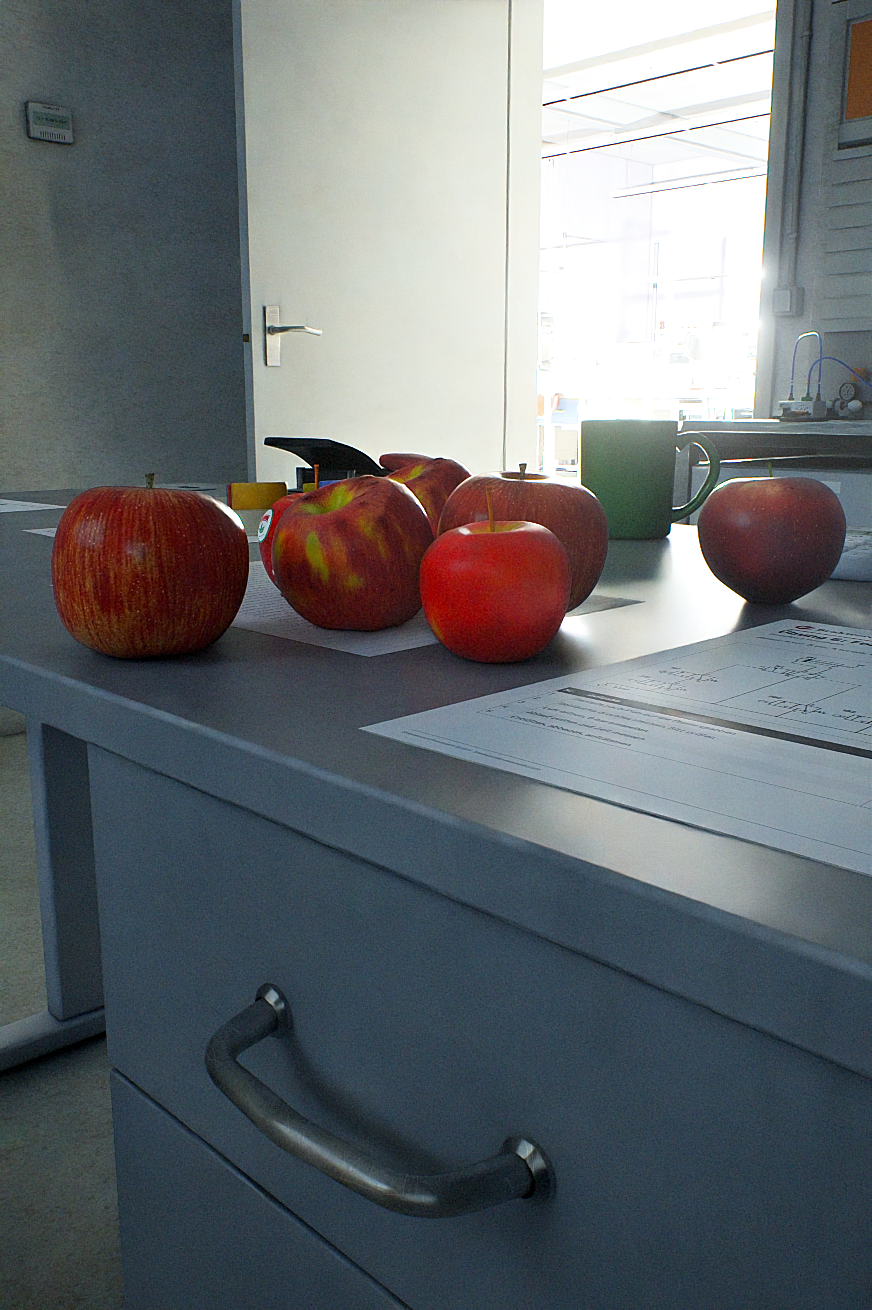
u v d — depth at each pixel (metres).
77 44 2.905
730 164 15.398
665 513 0.972
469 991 0.360
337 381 3.239
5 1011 1.674
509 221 3.617
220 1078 0.394
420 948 0.374
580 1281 0.343
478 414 3.612
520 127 3.603
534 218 3.704
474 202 3.466
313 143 3.068
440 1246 0.390
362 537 0.550
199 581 0.504
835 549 0.638
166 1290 0.550
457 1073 0.370
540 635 0.502
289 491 1.271
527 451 3.849
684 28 10.297
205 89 3.156
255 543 0.948
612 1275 0.333
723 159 15.460
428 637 0.569
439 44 3.289
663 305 16.459
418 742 0.393
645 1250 0.322
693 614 0.632
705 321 16.012
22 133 2.848
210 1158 0.499
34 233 2.905
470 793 0.344
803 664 0.509
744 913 0.263
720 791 0.344
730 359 7.104
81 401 3.056
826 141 2.747
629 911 0.282
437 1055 0.376
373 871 0.386
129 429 3.160
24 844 2.305
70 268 2.981
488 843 0.315
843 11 2.674
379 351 3.320
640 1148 0.318
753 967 0.258
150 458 3.216
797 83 2.839
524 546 0.490
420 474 0.757
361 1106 0.411
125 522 0.495
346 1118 0.419
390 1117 0.400
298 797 0.376
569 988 0.329
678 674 0.491
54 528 1.055
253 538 0.978
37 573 0.783
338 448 1.219
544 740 0.395
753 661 0.515
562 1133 0.339
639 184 16.121
